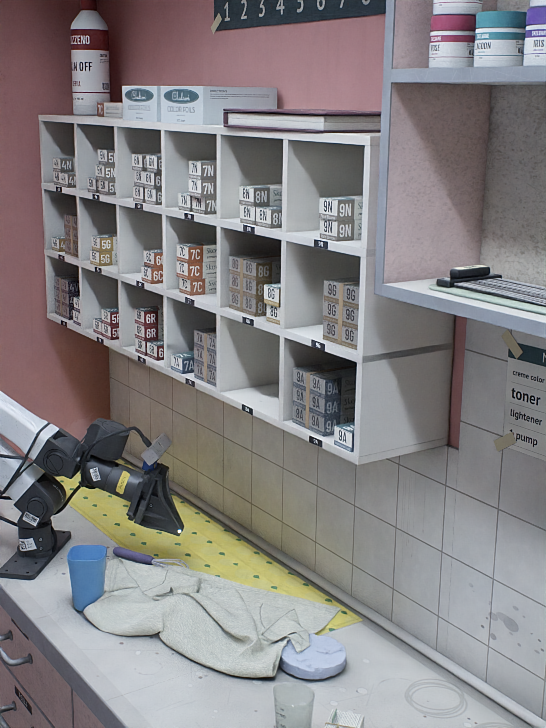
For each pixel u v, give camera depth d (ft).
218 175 5.514
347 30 5.367
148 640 5.496
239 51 6.230
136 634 5.513
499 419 4.769
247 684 5.101
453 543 5.143
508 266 4.616
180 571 6.124
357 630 5.631
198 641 5.391
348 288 4.751
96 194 6.818
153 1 7.026
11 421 6.193
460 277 4.334
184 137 6.028
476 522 4.985
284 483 6.370
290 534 6.387
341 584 5.998
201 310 6.346
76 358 8.229
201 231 6.226
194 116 5.708
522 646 4.835
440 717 4.858
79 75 7.303
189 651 5.300
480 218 4.700
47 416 8.198
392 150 4.333
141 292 6.791
